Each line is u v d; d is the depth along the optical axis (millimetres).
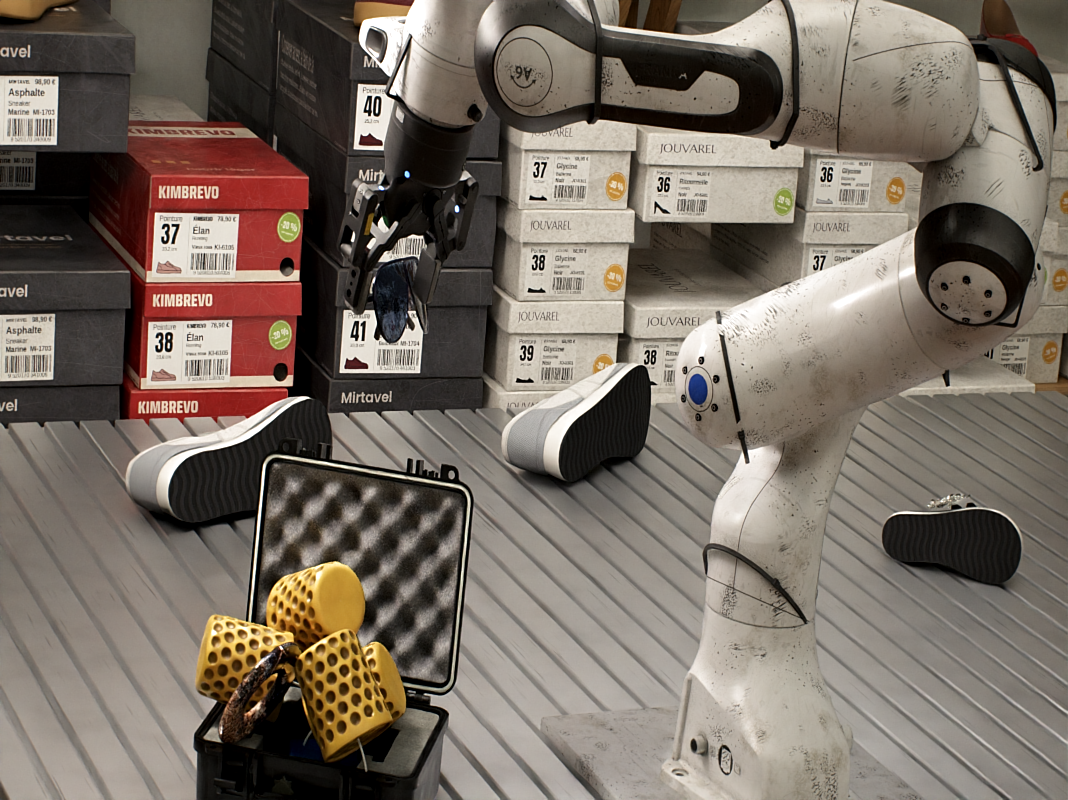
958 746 2857
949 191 2300
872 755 2814
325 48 3756
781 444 2636
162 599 2992
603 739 2733
